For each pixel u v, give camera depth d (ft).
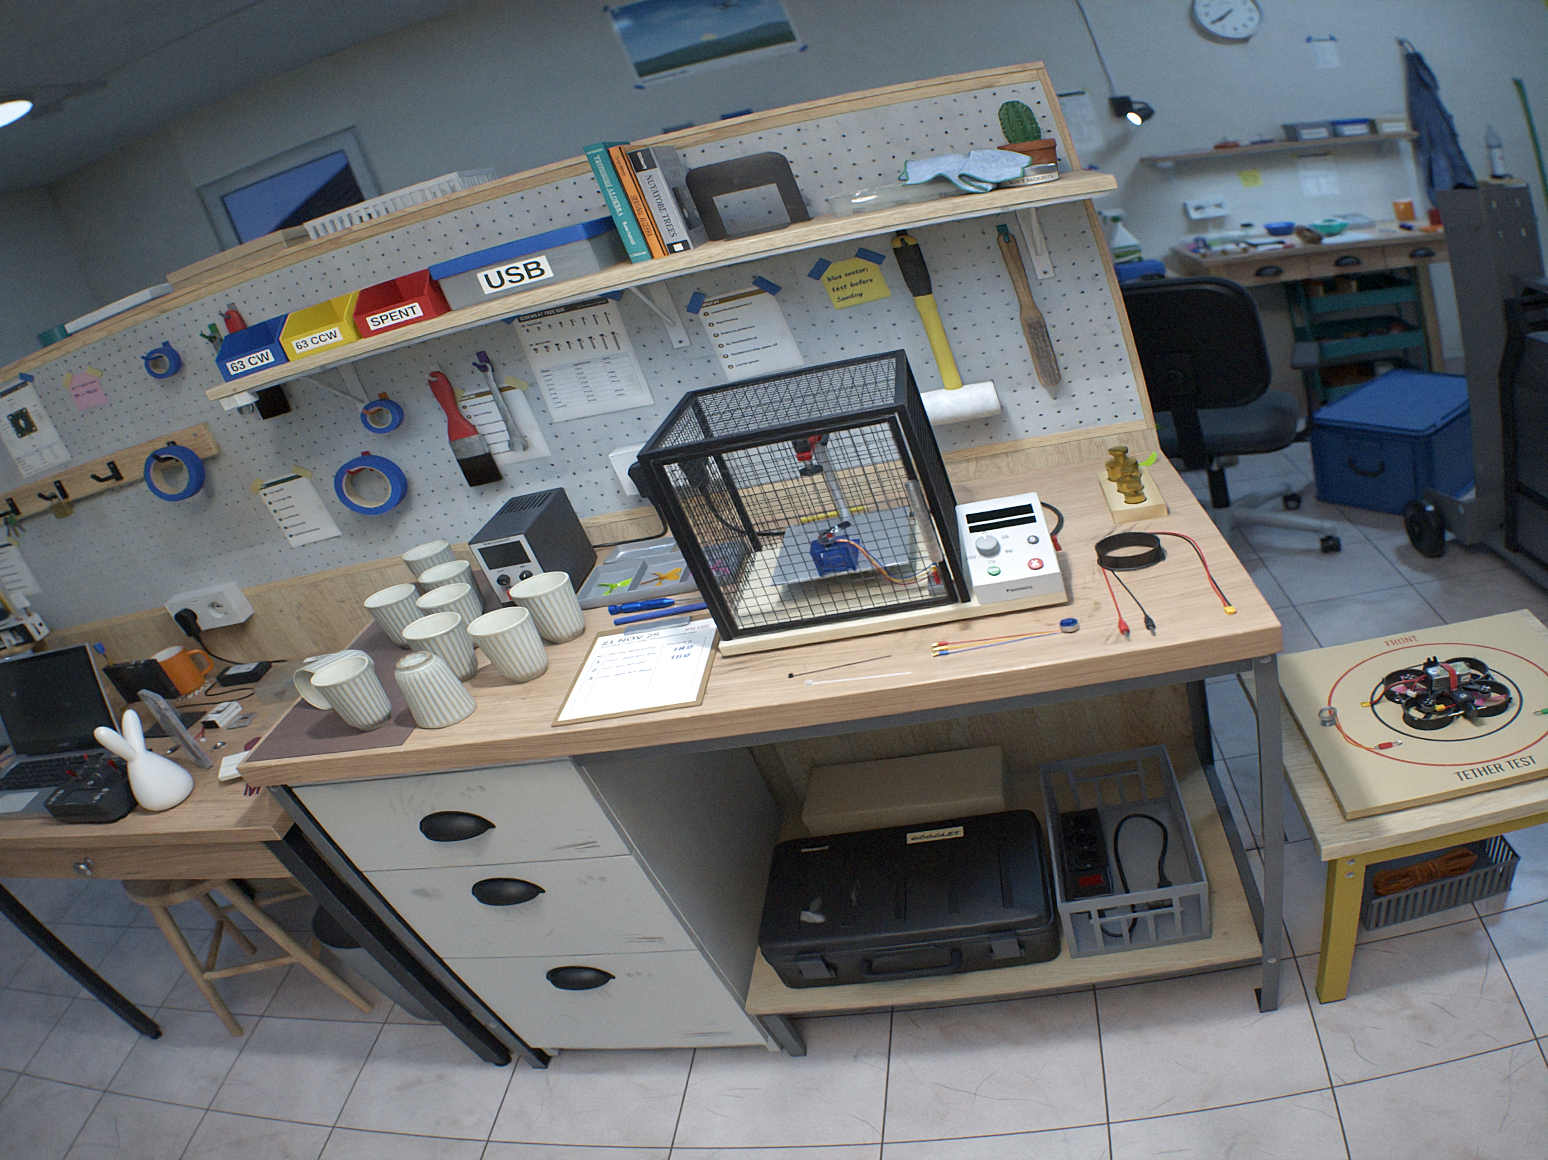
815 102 4.173
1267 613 3.312
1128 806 5.484
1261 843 5.720
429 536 5.590
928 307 4.537
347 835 4.330
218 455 5.420
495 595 5.191
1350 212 11.387
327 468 5.410
